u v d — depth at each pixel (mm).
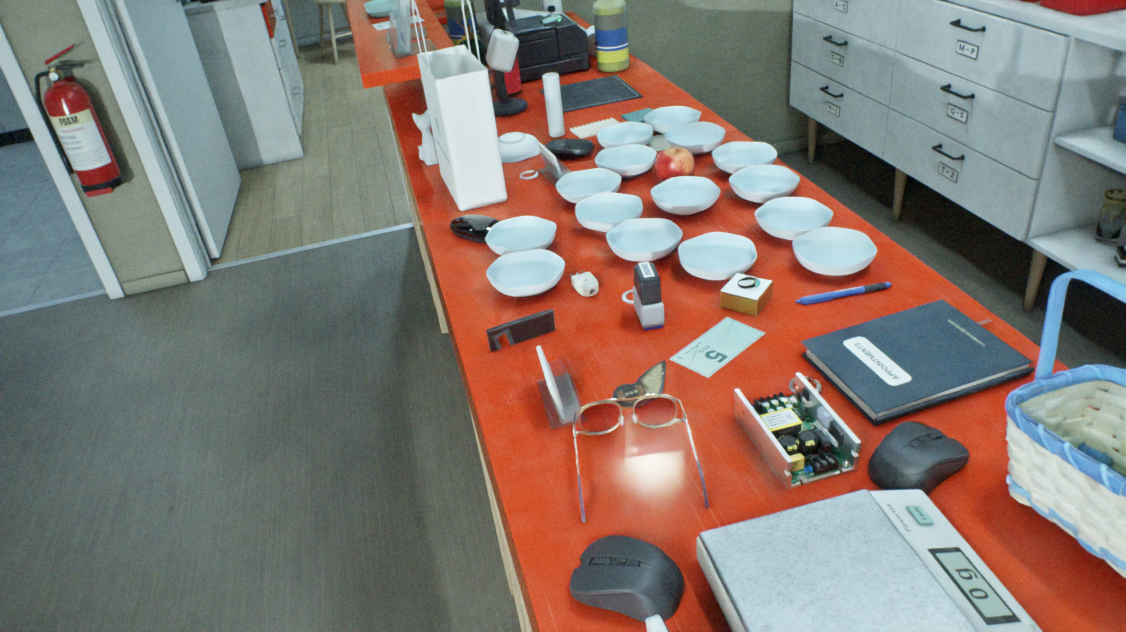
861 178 3471
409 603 1871
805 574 707
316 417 2495
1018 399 767
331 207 3834
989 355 964
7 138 5280
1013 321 2512
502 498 885
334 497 2192
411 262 3279
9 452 2515
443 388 2548
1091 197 2366
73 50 2826
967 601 677
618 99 1941
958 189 2608
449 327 1344
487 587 1886
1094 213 2403
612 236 1313
